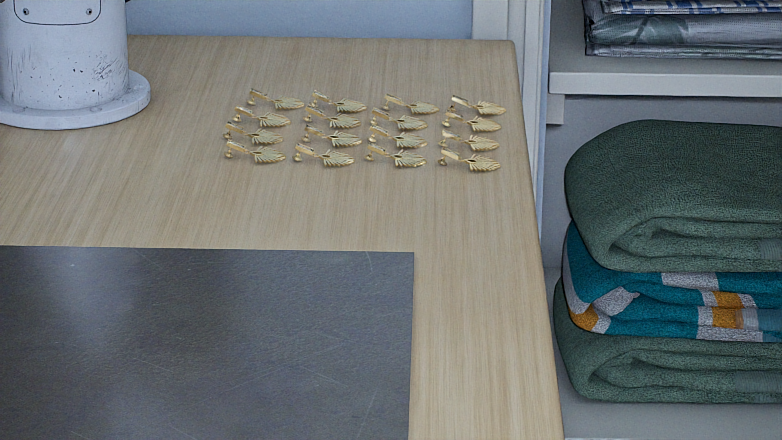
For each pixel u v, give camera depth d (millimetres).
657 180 1709
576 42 1607
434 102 1333
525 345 967
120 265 1052
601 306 1714
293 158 1217
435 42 1471
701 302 1697
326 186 1177
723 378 1727
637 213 1660
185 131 1272
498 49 1454
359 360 943
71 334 968
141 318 987
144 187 1173
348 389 913
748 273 1703
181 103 1327
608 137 1835
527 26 1483
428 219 1127
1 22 1273
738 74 1526
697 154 1773
